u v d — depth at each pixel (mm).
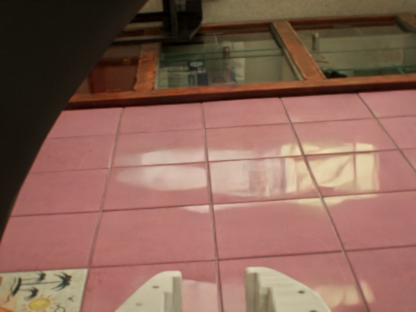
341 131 1637
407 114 1718
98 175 1484
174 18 2308
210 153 1561
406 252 1133
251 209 1304
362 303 1013
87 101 1888
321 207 1295
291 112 1776
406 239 1170
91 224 1284
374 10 2691
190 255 1165
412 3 2685
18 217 1324
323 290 1049
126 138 1672
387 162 1463
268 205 1315
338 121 1699
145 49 2362
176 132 1690
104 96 1911
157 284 171
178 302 178
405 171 1417
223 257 1153
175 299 178
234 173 1455
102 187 1428
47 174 1502
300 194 1350
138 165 1522
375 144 1554
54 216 1321
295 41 2352
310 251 1154
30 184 1459
